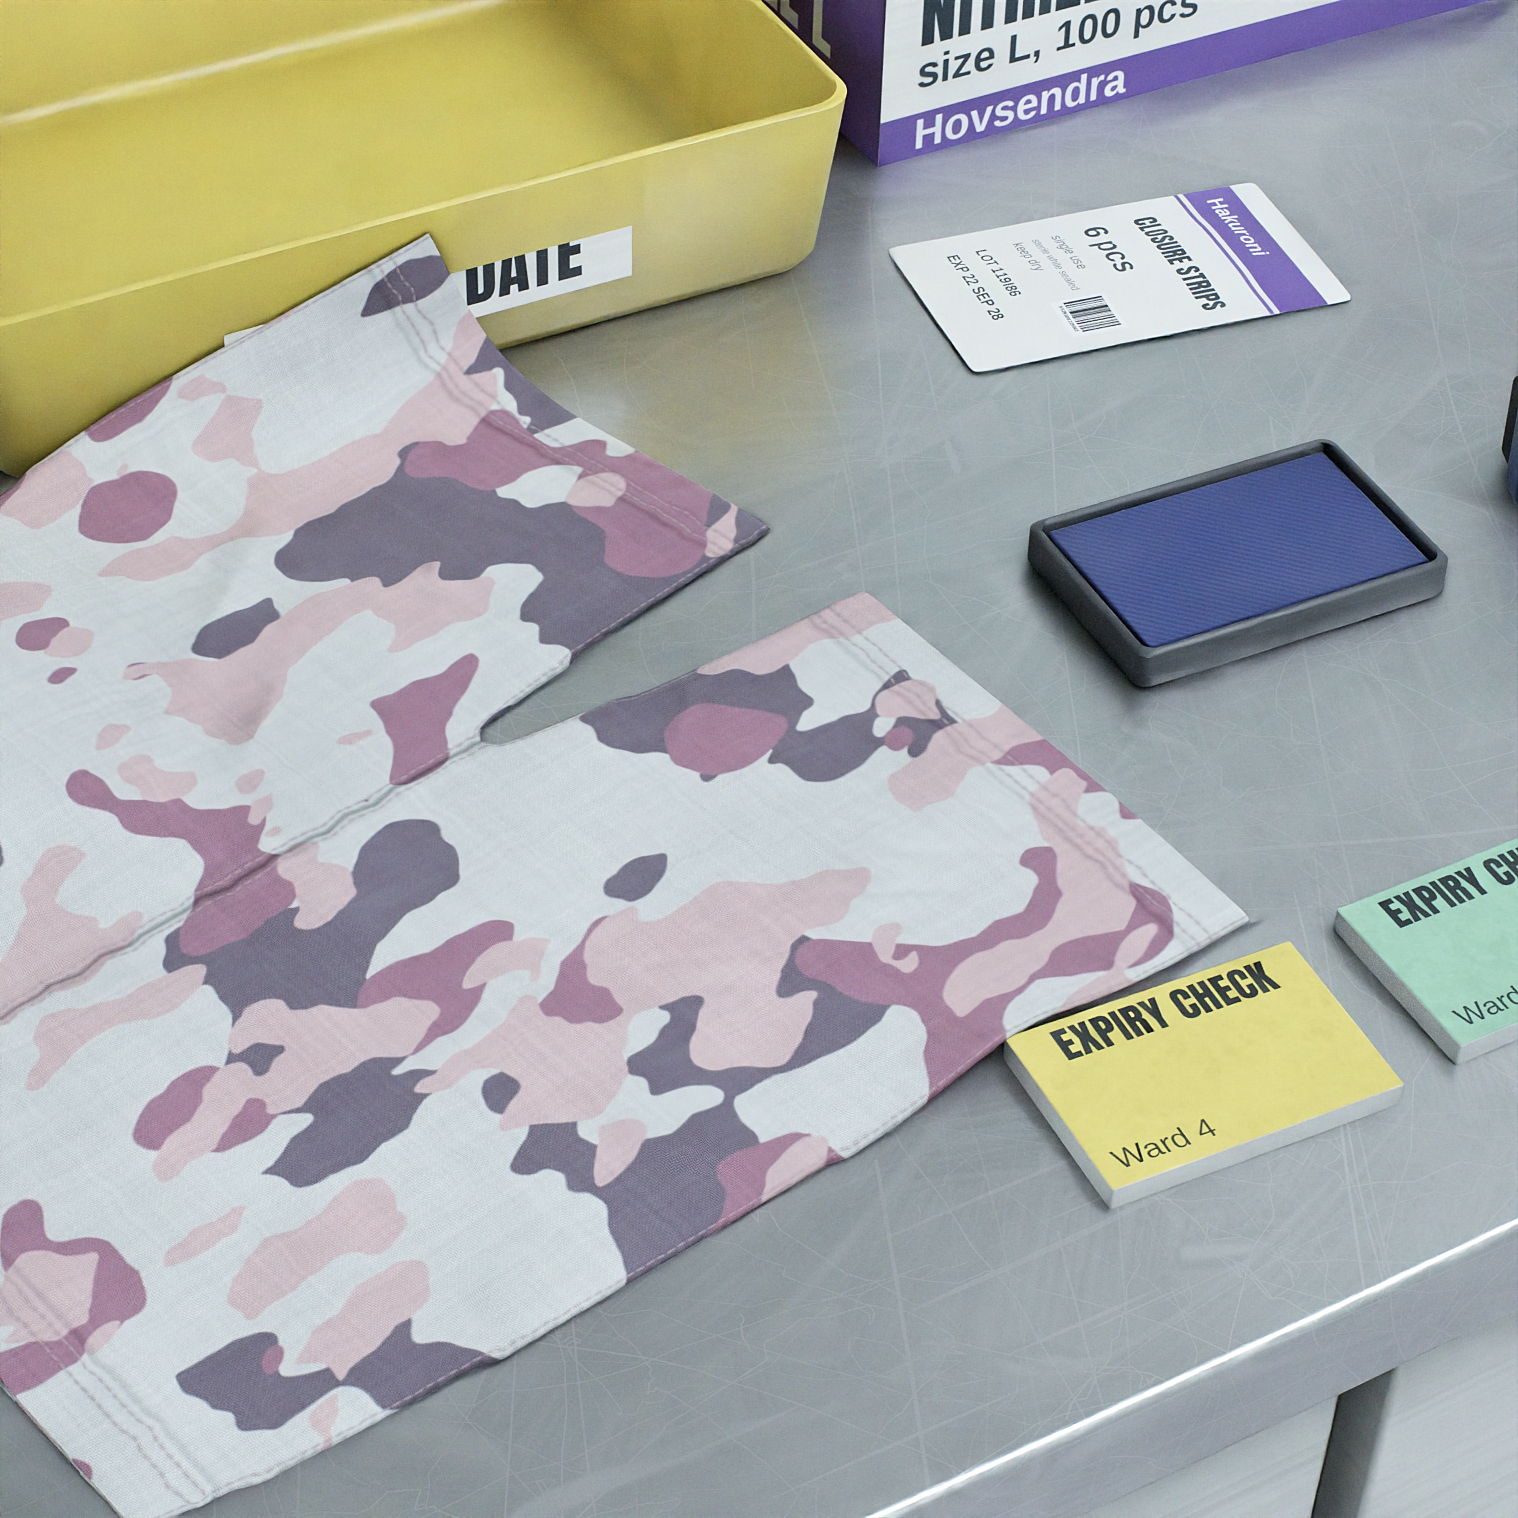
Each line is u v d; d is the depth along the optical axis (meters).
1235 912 0.847
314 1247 0.764
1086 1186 0.786
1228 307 1.034
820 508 0.961
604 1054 0.809
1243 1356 0.752
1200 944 0.839
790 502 0.963
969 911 0.845
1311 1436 0.837
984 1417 0.738
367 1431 0.731
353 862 0.853
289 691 0.898
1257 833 0.871
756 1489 0.723
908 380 1.005
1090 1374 0.747
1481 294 1.046
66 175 1.069
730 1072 0.805
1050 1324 0.756
